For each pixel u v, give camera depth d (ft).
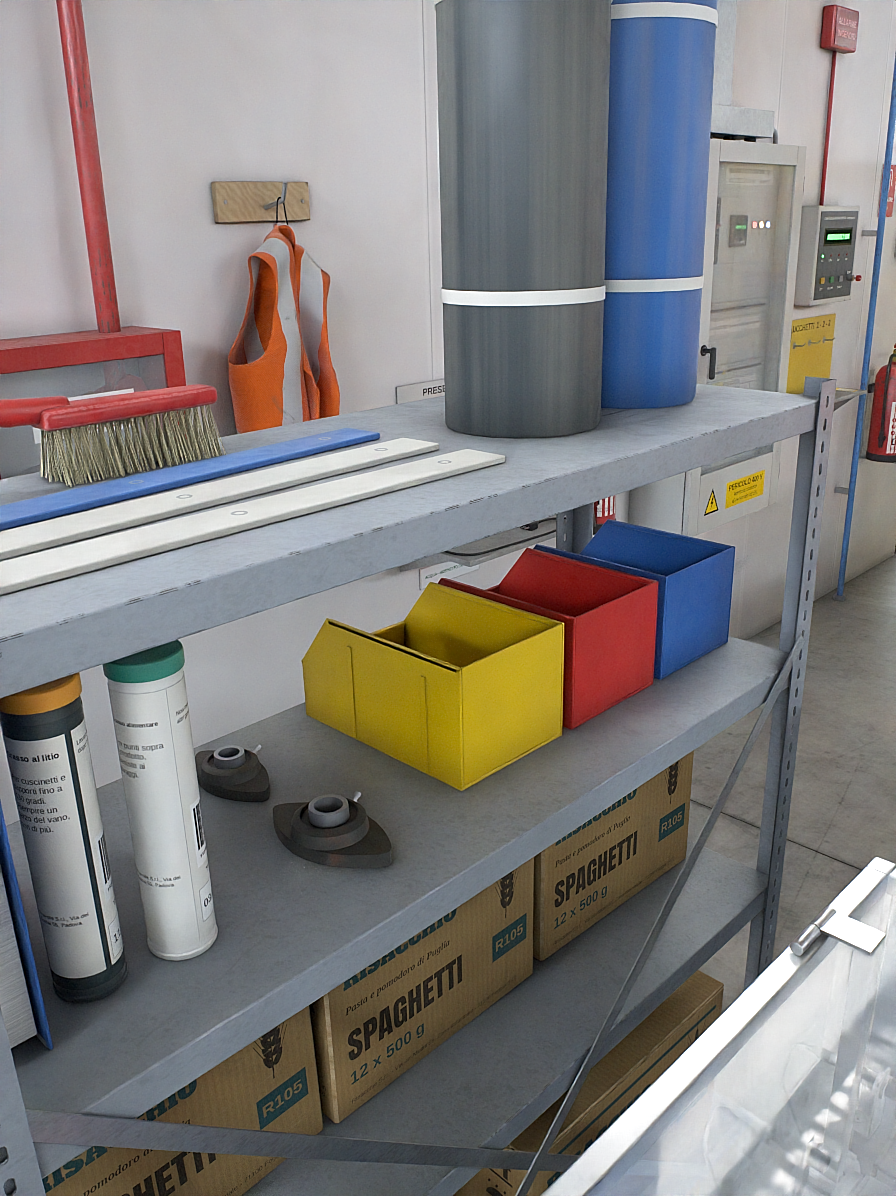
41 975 2.391
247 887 2.700
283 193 6.895
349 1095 3.238
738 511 11.532
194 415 2.913
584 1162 2.013
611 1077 4.015
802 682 4.053
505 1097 3.325
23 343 5.811
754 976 4.634
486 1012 3.690
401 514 2.326
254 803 3.093
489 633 3.563
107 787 3.199
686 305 3.459
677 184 3.289
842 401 13.975
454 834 2.914
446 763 3.148
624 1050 4.147
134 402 2.752
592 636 3.447
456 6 2.760
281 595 2.079
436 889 2.680
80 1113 2.015
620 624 3.555
